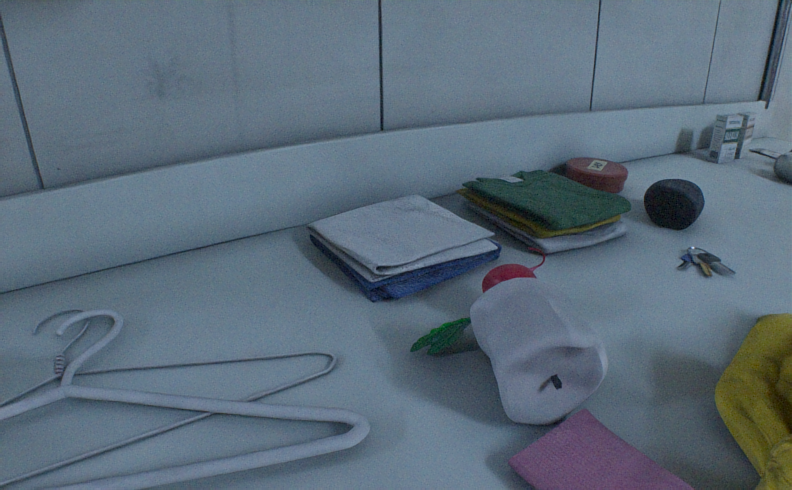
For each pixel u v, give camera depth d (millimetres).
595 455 256
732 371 282
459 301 436
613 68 778
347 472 269
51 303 434
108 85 448
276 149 543
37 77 412
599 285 455
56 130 439
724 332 375
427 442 289
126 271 494
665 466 259
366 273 444
